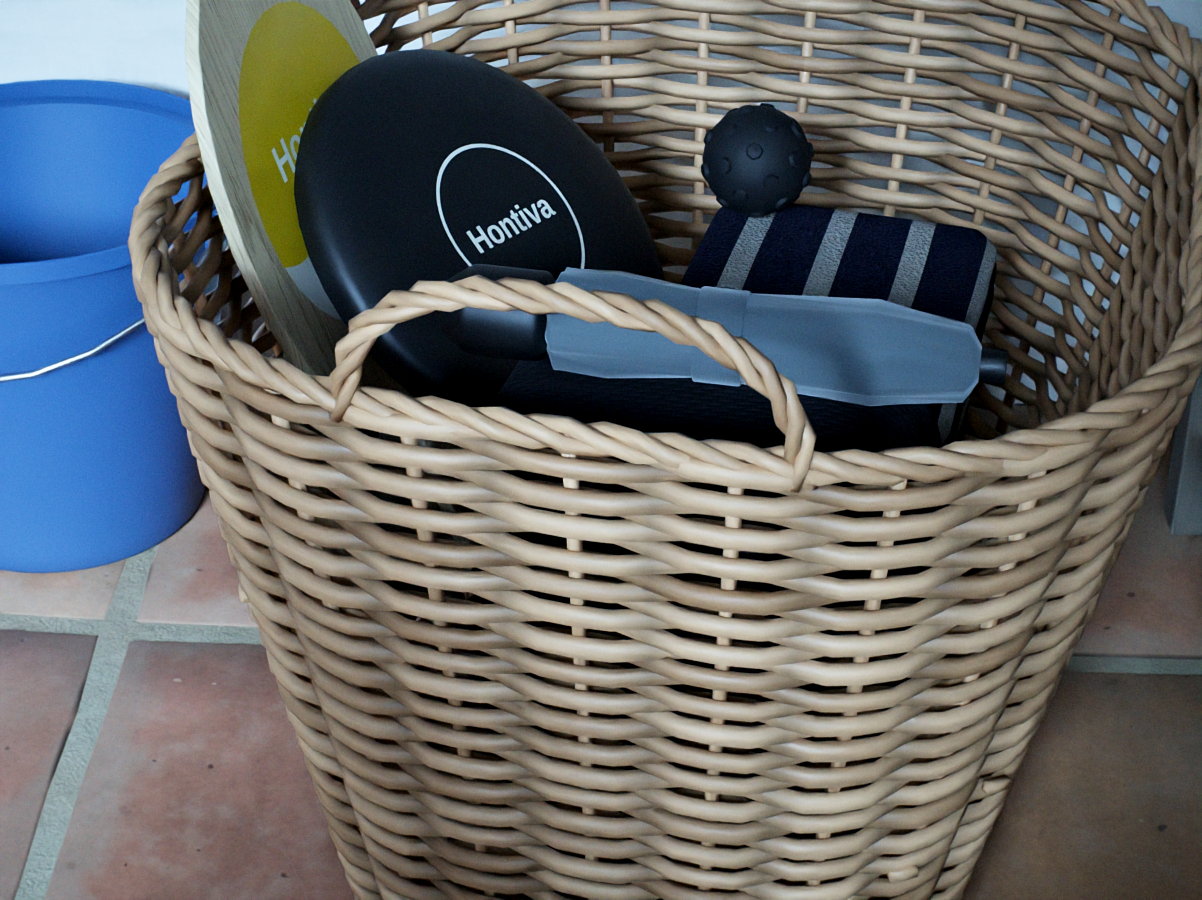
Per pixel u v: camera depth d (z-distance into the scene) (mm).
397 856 1198
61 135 1761
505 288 937
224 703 1545
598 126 1531
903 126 1506
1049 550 1035
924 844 1135
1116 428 1006
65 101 1754
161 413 1632
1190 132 1261
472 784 1130
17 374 1541
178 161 1181
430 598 1057
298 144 1250
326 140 1240
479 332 1117
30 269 1505
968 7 1472
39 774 1476
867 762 1097
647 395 1124
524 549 1016
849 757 1065
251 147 1203
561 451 974
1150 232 1322
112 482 1632
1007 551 1005
